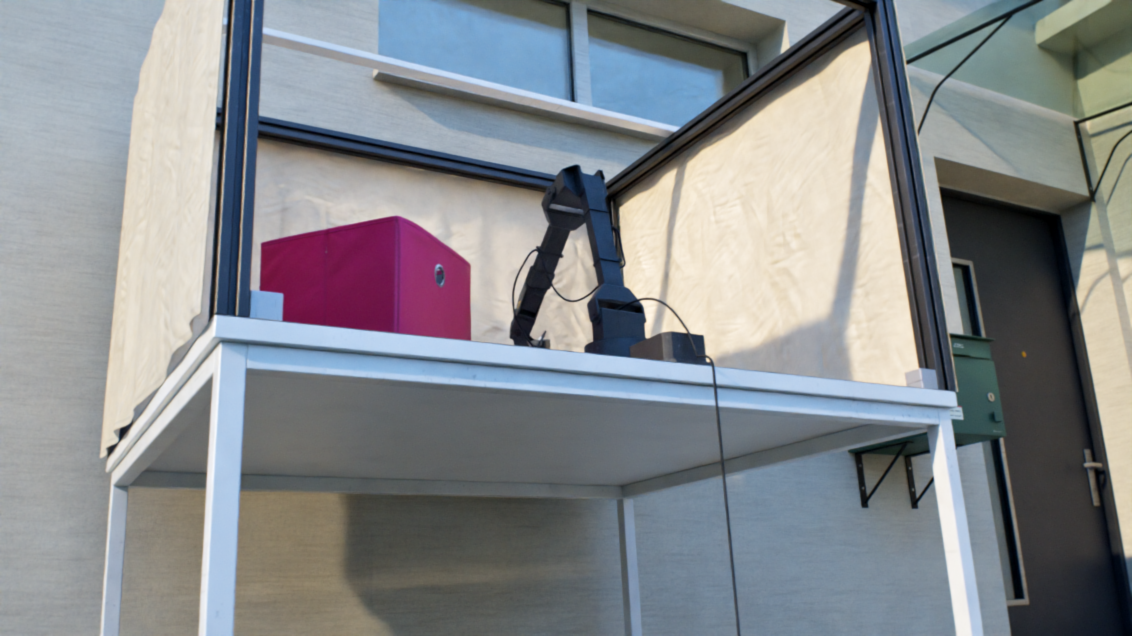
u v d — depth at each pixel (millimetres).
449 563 2490
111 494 2029
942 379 1784
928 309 1819
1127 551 4003
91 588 2103
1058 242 4416
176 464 2006
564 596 2612
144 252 1843
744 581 2892
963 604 1678
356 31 2800
